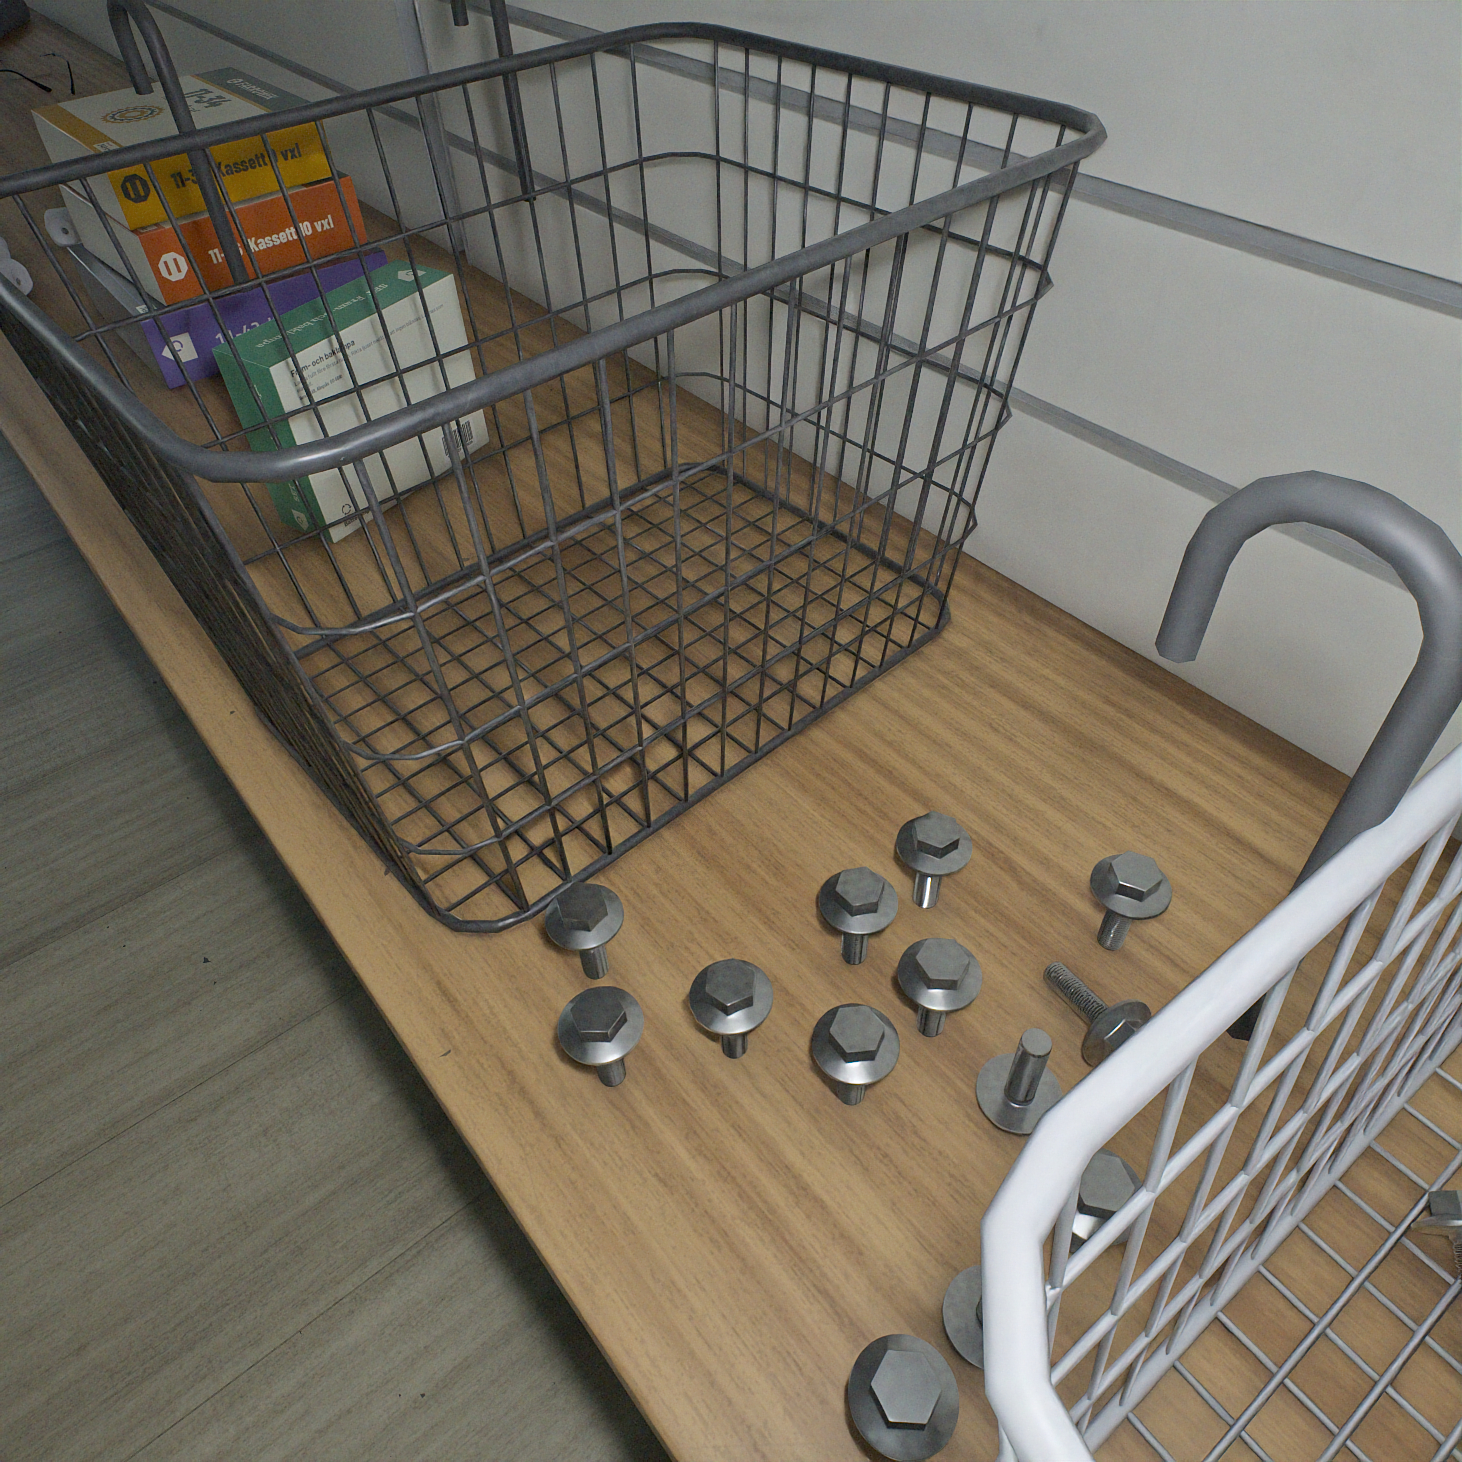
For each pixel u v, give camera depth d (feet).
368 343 1.918
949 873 1.289
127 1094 2.291
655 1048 1.264
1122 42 1.296
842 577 1.445
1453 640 0.433
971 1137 1.177
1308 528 1.439
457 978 1.340
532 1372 1.893
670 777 1.573
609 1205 1.135
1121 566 1.678
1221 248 1.320
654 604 1.840
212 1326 1.961
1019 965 1.330
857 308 1.867
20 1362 1.928
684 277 2.222
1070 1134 0.403
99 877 2.715
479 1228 2.072
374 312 1.911
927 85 1.448
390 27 2.698
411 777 1.567
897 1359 0.893
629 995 1.179
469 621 1.820
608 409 0.958
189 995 2.461
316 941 2.557
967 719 1.642
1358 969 1.312
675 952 1.358
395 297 1.957
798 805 1.527
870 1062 1.108
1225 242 1.323
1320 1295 1.054
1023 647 1.758
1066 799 1.521
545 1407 1.854
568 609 1.083
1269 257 1.286
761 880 1.435
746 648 1.776
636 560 1.934
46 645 3.387
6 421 2.408
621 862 1.463
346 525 2.029
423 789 1.570
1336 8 1.109
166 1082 2.309
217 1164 2.177
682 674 1.307
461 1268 2.021
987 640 1.773
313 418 1.875
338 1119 2.238
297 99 2.451
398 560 0.895
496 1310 1.967
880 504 2.070
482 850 1.485
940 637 1.782
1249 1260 1.062
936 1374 0.905
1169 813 1.497
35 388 2.520
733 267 2.133
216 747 1.646
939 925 1.375
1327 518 0.452
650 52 2.023
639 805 1.536
